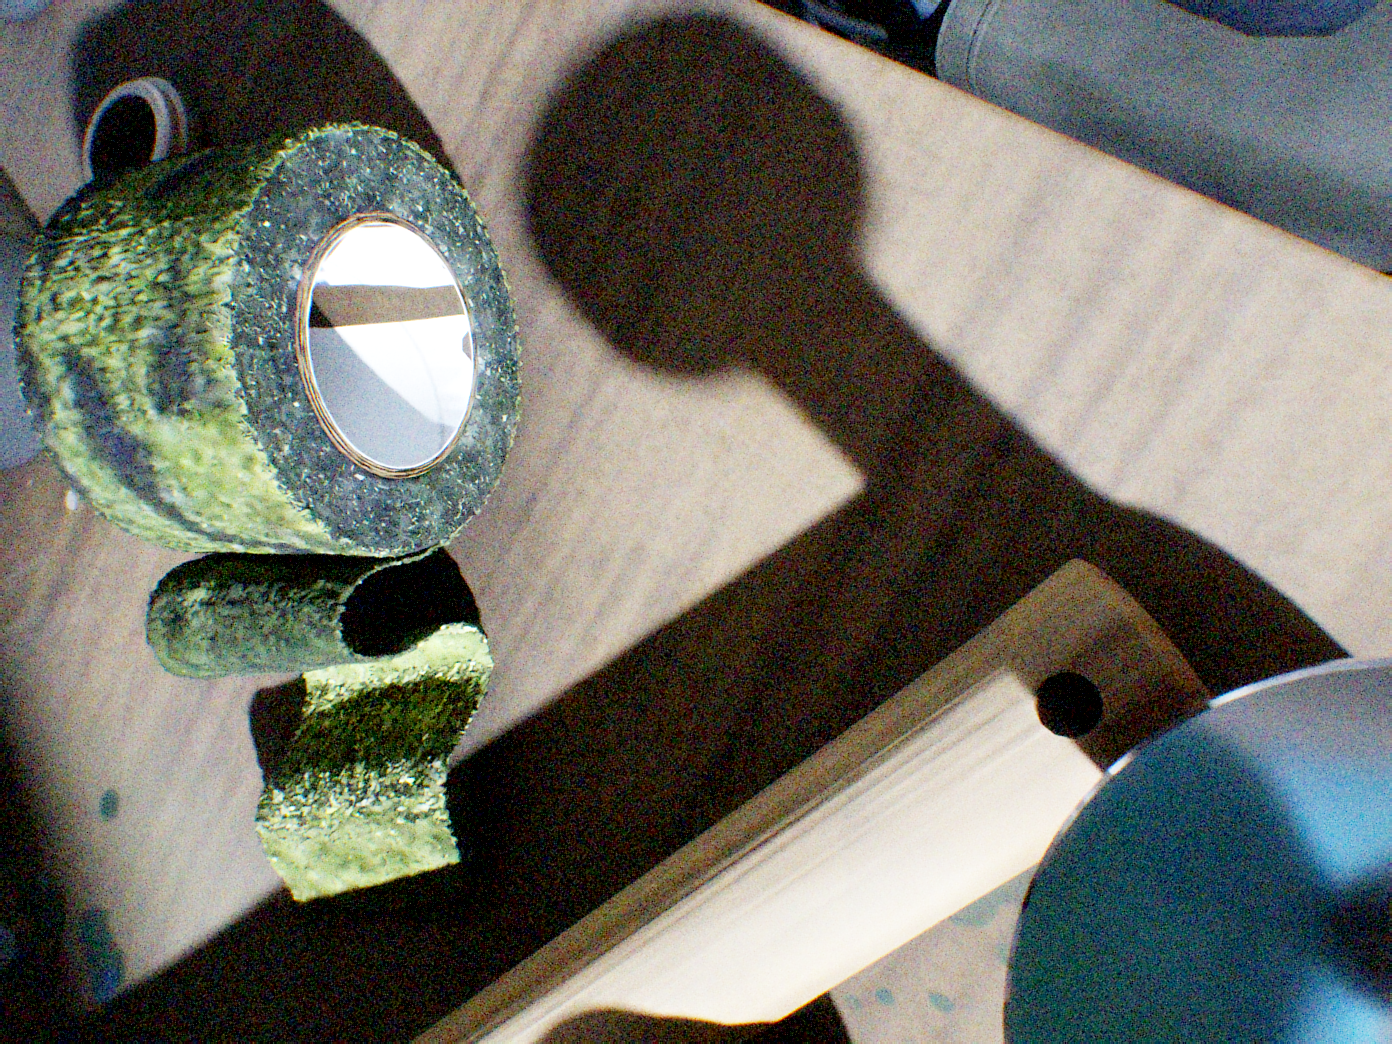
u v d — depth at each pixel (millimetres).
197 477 172
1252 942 76
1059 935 82
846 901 158
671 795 202
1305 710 76
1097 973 81
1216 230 167
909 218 189
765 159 203
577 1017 173
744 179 204
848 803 159
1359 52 501
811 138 199
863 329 192
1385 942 73
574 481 217
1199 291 167
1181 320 168
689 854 174
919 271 188
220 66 274
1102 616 148
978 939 175
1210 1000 77
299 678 247
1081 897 82
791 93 201
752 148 204
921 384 186
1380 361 156
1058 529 174
